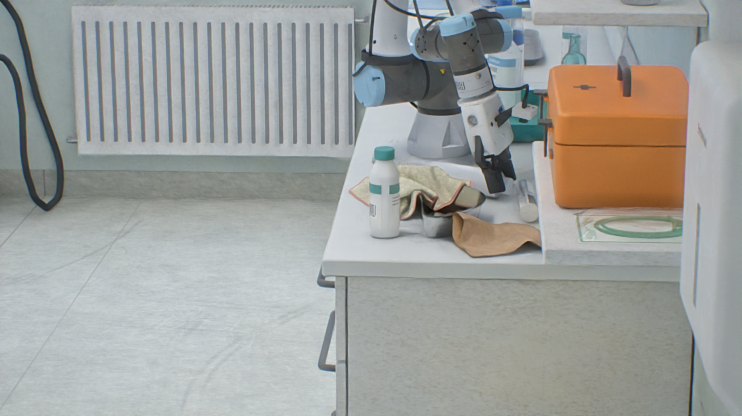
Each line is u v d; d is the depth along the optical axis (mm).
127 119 6512
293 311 5418
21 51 6542
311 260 5907
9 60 6330
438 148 3485
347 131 6473
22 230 6247
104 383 4852
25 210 6491
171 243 6095
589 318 2924
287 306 5462
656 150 2351
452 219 3012
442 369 2963
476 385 2967
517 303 2925
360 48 6464
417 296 2932
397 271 2911
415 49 3271
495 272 2901
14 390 4805
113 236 6175
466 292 2925
